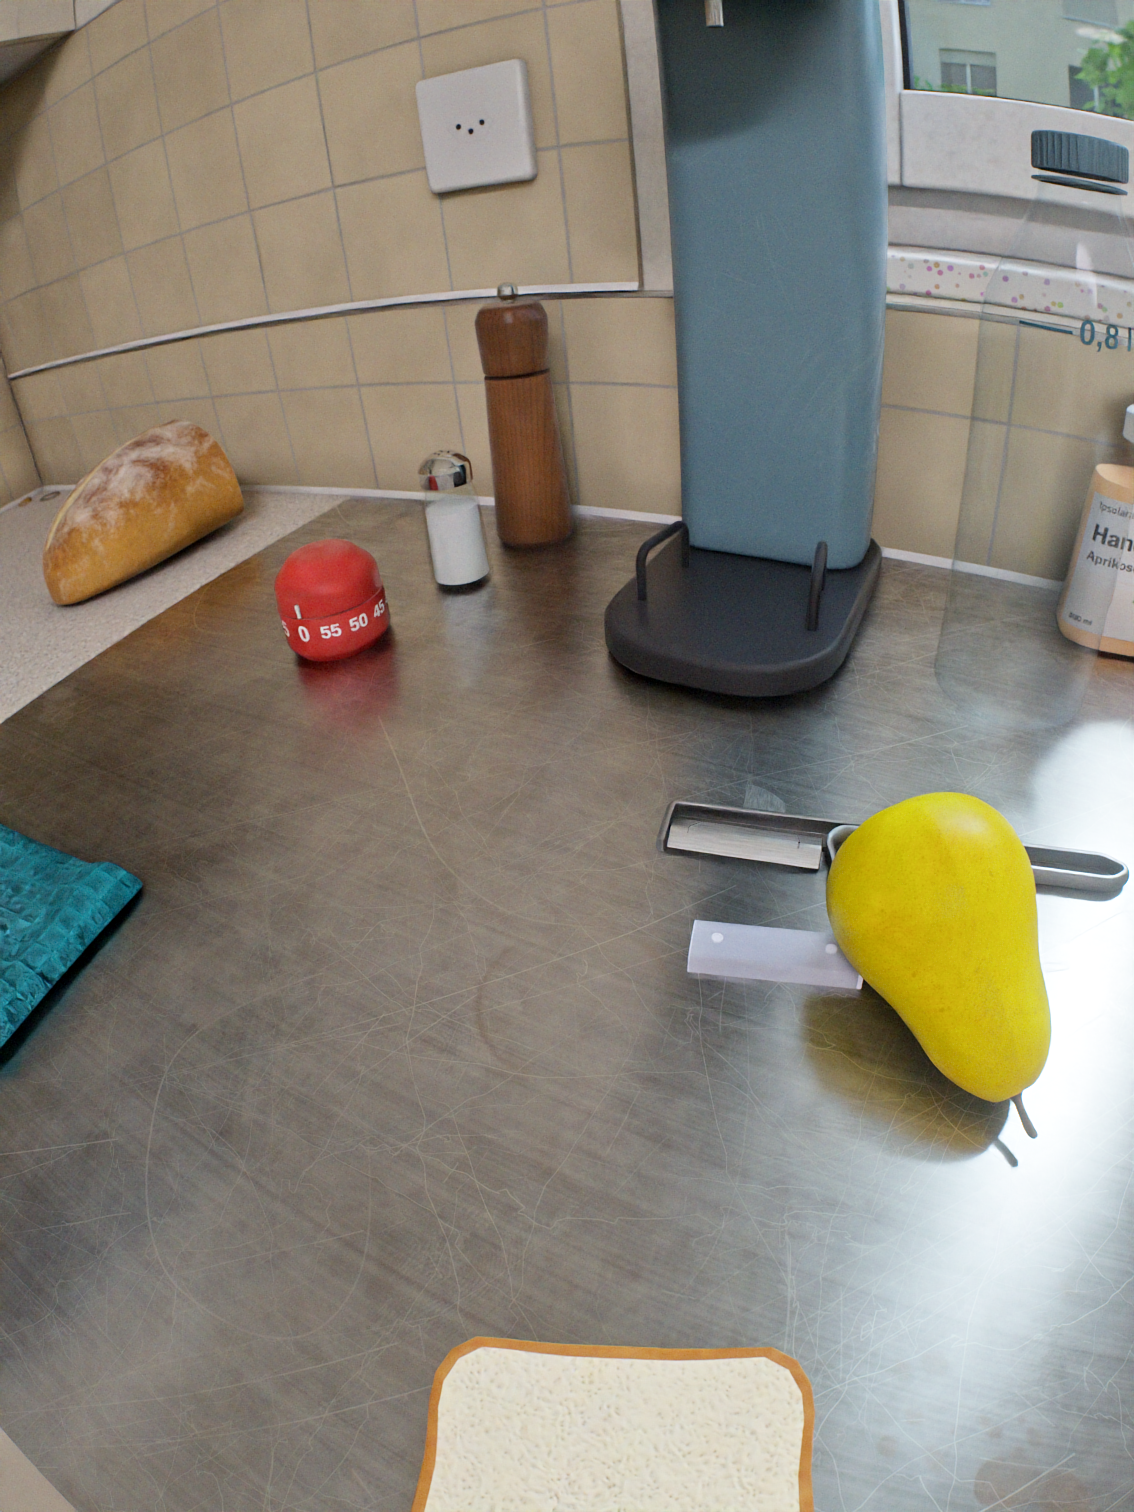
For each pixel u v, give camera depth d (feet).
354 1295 0.628
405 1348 0.589
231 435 2.404
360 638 1.494
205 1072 0.825
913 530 1.605
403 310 1.855
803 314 1.195
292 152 1.680
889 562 1.640
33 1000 0.888
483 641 1.509
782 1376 0.510
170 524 1.962
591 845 1.058
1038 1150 0.658
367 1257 0.657
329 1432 0.528
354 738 1.301
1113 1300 0.526
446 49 1.364
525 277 1.663
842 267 1.116
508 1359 0.544
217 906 1.028
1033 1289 0.555
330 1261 0.654
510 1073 0.805
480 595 1.664
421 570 1.799
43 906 1.022
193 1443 0.510
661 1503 0.443
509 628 1.538
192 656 1.602
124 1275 0.636
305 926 0.989
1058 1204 0.612
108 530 1.854
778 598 1.391
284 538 2.085
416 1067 0.819
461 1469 0.473
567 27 1.241
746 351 1.282
